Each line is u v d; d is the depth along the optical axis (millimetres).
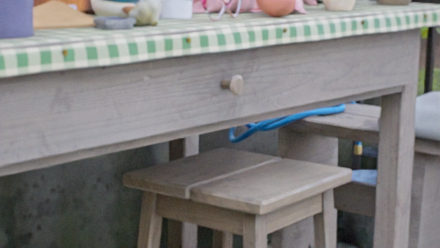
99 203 2327
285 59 1601
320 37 1607
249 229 1665
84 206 2291
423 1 2799
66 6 1445
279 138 2456
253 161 1903
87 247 2317
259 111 1567
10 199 2119
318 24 1608
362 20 1707
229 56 1490
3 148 1186
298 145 2477
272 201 1634
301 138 2483
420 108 2212
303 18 1586
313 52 1659
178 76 1408
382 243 2032
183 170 1820
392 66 1868
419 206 2219
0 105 1173
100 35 1257
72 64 1211
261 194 1661
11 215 2127
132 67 1334
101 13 1409
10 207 2122
